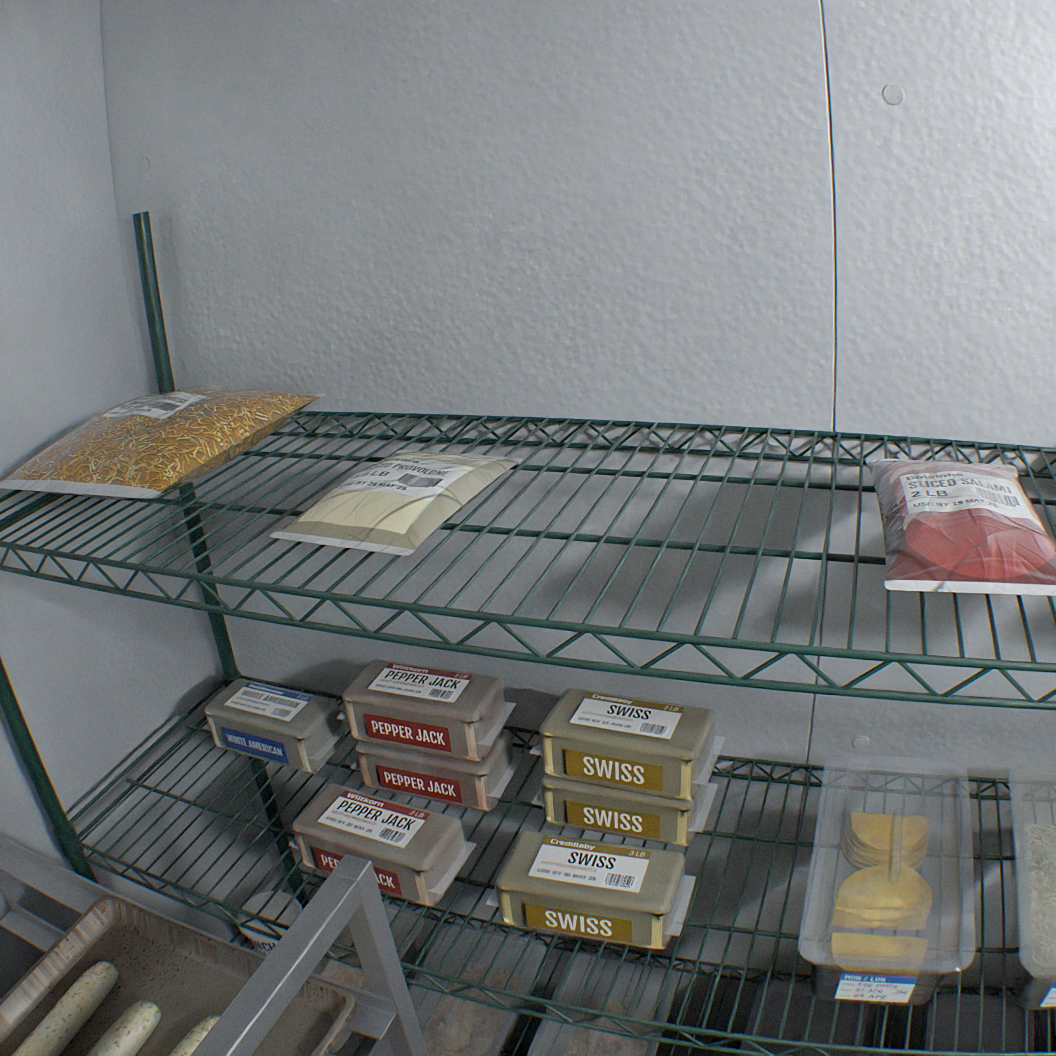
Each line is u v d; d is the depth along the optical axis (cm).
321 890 64.0
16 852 90.4
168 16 104.6
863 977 72.7
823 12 79.8
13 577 108.0
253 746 120.4
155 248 120.1
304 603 135.4
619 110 91.8
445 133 99.5
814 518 102.4
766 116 86.7
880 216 86.6
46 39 99.3
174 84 108.6
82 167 111.7
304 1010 72.0
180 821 142.3
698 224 94.1
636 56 88.7
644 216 95.8
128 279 124.0
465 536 120.2
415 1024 75.5
